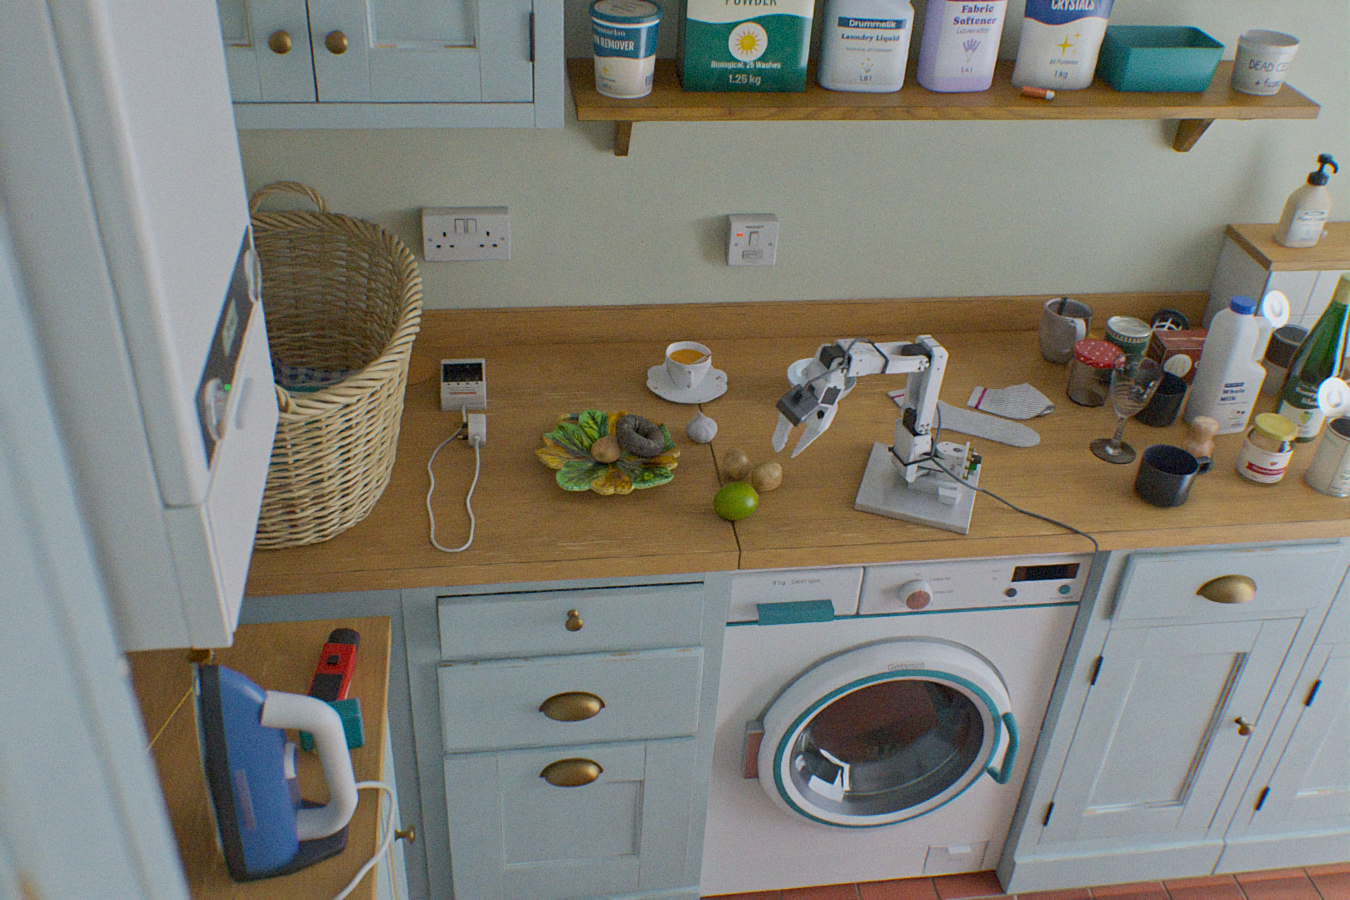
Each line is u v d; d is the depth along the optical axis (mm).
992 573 2023
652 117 1872
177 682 1642
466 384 2126
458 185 2126
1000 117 1950
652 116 1871
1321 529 1997
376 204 2125
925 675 2075
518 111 1756
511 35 1696
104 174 930
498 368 2228
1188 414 2186
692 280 2292
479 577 1813
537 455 1963
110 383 1029
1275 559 2034
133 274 978
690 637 1943
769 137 2155
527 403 2142
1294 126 2284
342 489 1887
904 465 1921
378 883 1747
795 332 2361
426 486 1941
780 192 2216
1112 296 2418
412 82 1713
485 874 2211
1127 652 2134
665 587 1894
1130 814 2400
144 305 994
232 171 1289
